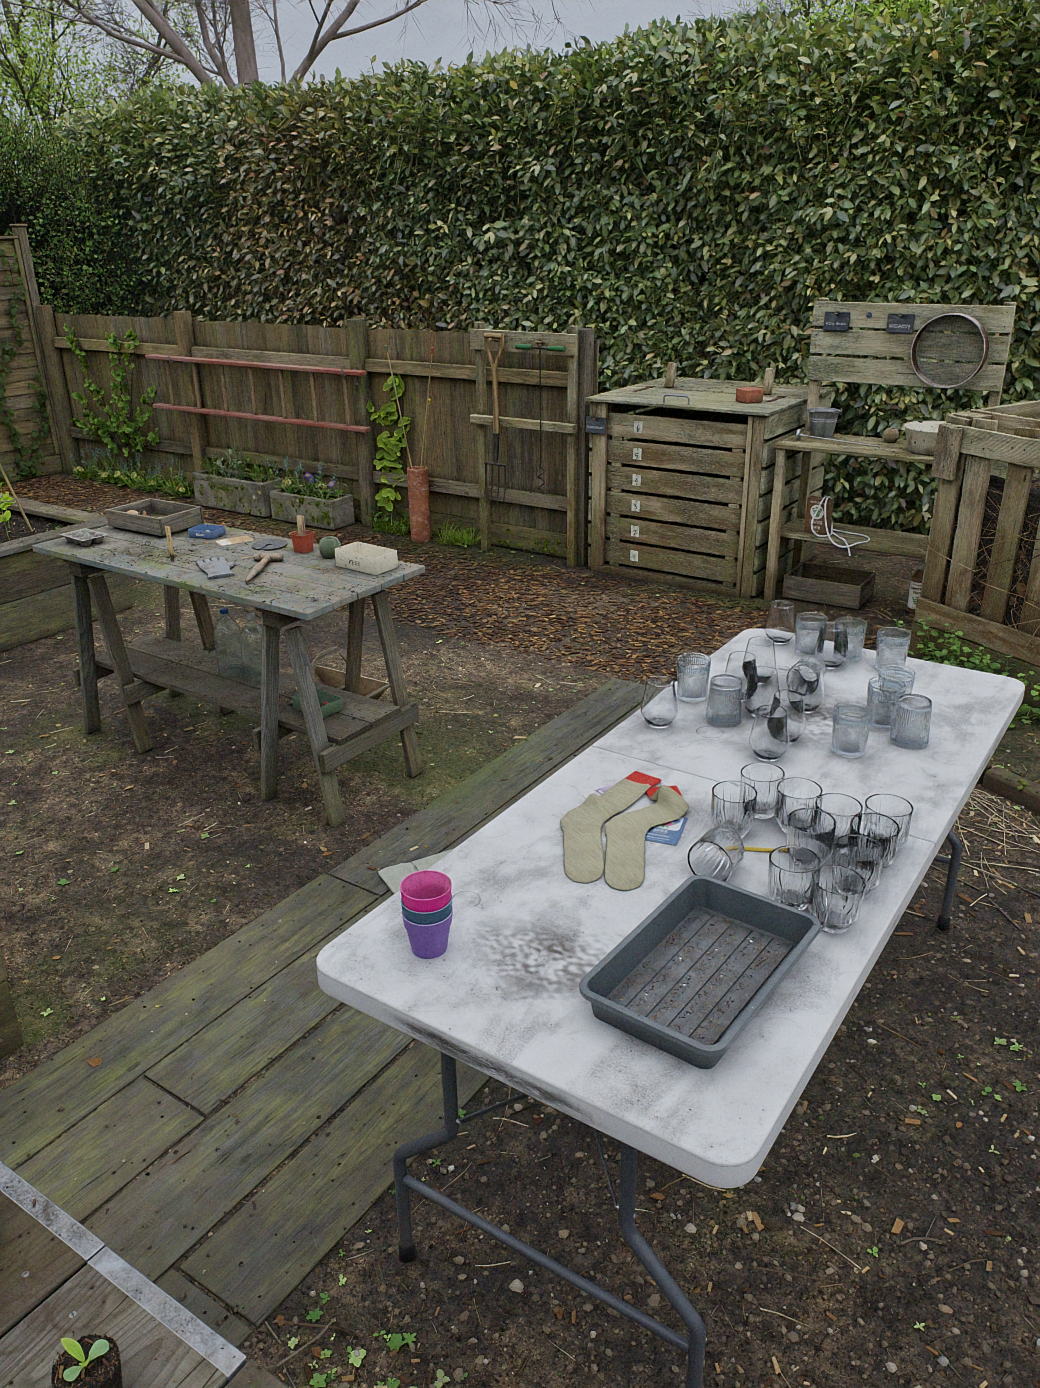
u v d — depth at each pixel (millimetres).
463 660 4798
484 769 3840
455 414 6347
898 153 5727
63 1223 1180
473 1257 2027
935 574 4560
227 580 3406
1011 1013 2622
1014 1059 2480
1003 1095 2378
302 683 3314
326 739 3414
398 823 3510
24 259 8042
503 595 5660
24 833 3469
